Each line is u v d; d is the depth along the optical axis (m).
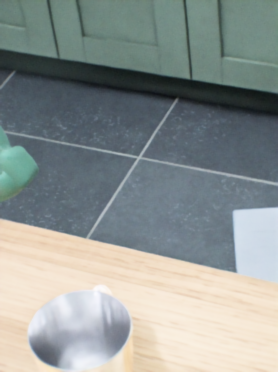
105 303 0.397
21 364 0.483
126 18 1.958
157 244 1.788
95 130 2.062
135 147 2.005
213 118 2.050
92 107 2.124
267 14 1.818
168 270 0.520
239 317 0.491
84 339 0.411
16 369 0.481
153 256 0.529
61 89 2.187
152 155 1.980
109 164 1.974
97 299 0.397
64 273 0.527
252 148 1.964
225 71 1.935
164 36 1.939
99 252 0.536
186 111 2.078
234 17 1.852
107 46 2.015
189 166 1.944
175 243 1.785
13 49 2.128
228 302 0.499
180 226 1.817
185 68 1.970
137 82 2.138
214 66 1.937
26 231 0.555
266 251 0.755
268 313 0.491
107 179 1.939
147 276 0.519
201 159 1.955
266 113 2.044
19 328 0.501
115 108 2.113
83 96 2.158
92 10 1.979
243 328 0.485
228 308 0.496
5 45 2.130
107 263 0.529
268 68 1.888
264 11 1.817
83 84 2.192
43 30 2.057
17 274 0.530
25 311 0.509
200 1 1.849
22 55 2.225
